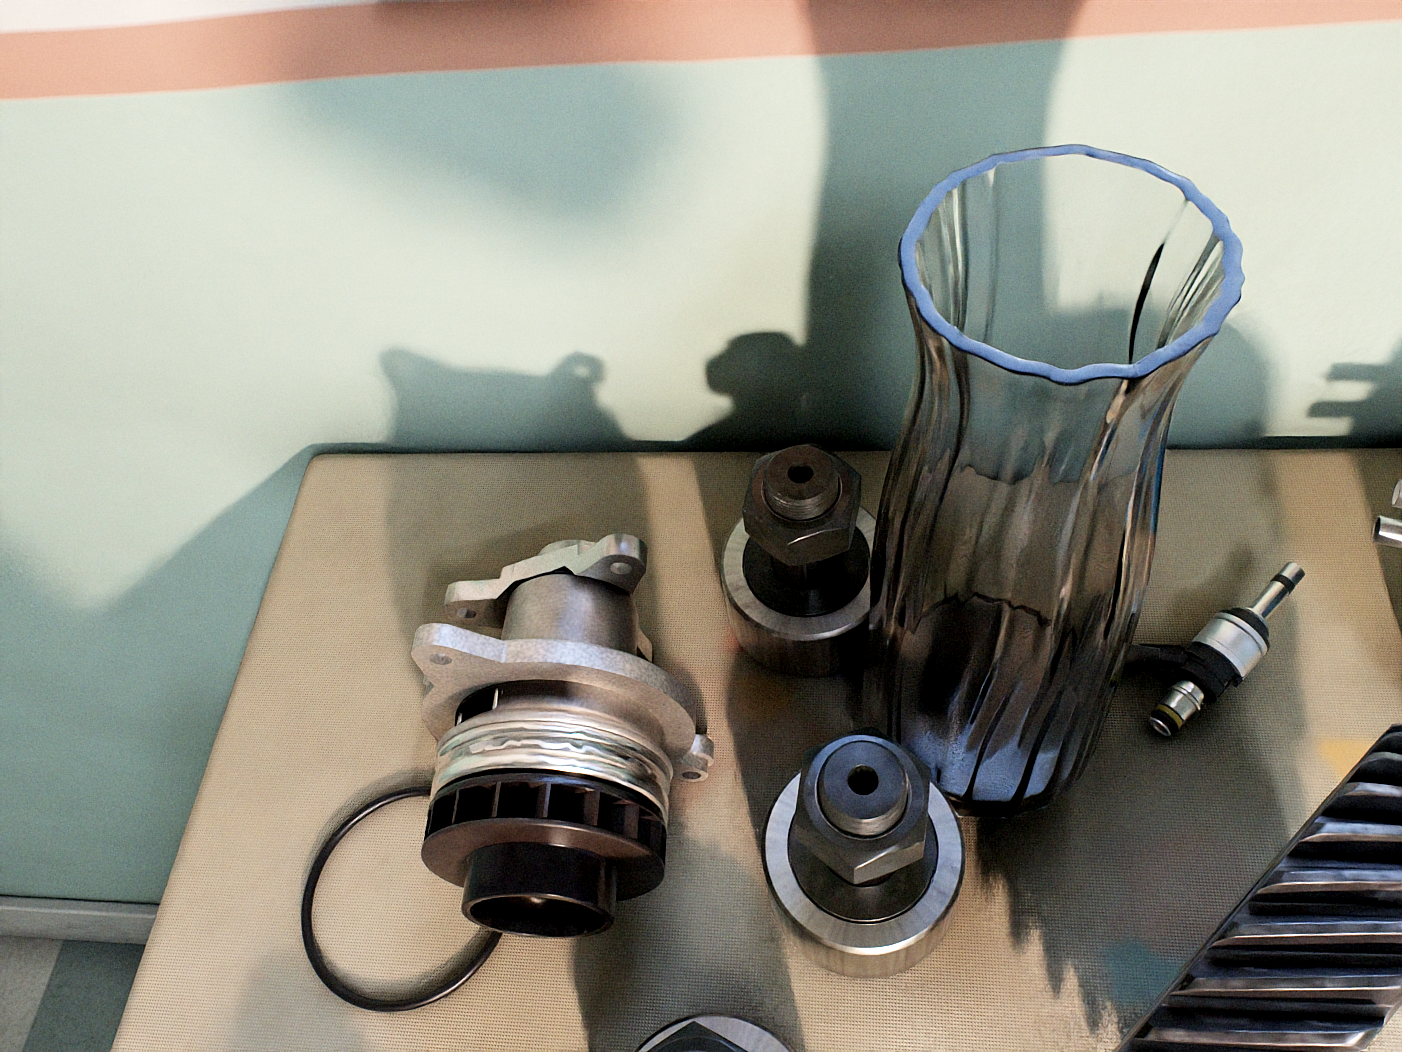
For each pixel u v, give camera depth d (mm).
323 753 417
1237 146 345
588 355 446
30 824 1012
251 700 433
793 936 348
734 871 375
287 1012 367
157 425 509
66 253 425
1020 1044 337
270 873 394
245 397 487
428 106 358
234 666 707
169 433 513
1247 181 355
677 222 388
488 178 380
